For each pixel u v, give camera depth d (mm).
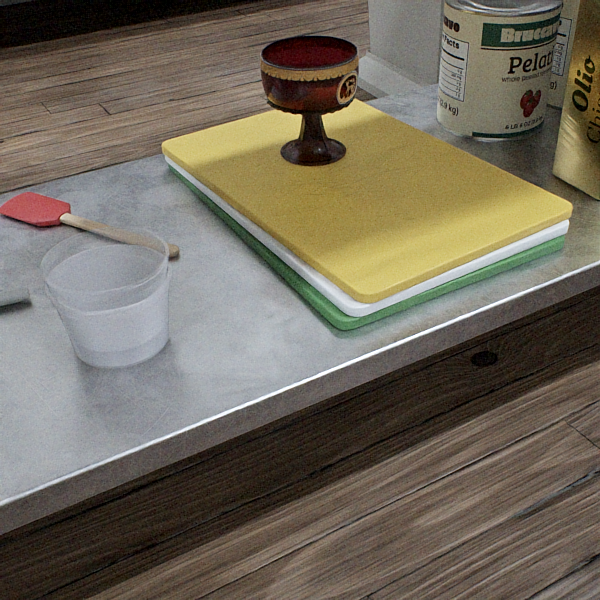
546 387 1019
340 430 967
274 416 741
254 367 756
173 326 812
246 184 978
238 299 847
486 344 1093
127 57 2113
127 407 716
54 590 798
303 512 868
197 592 791
